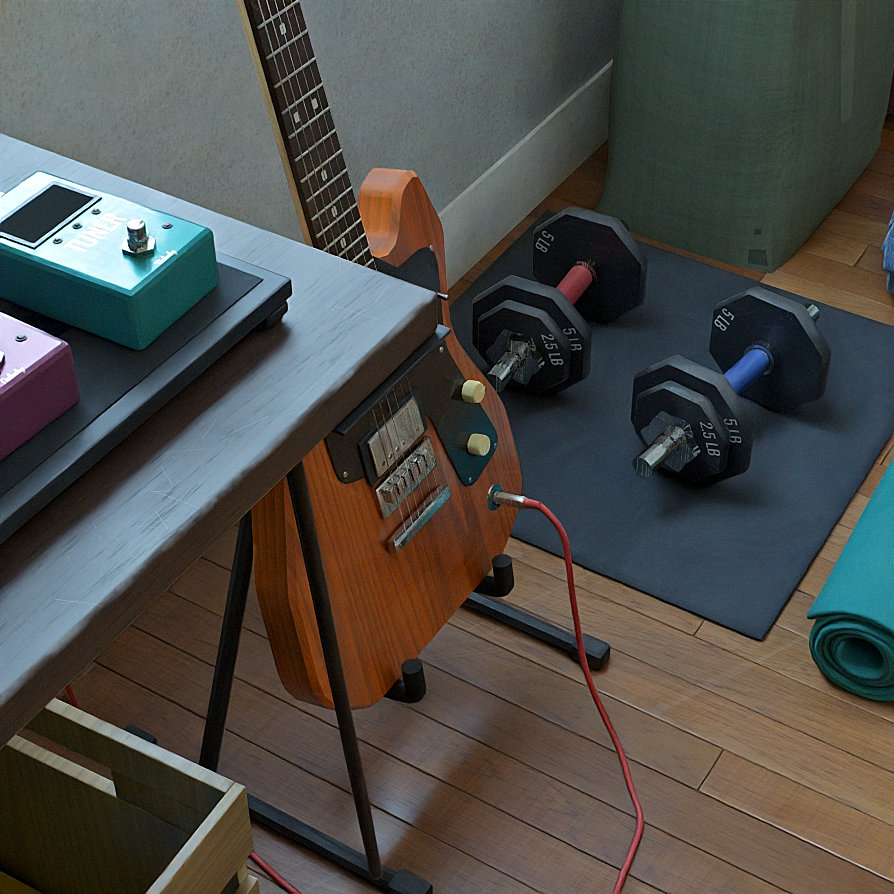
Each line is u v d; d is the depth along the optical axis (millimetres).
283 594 1363
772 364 1952
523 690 1699
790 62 2061
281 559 1354
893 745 1644
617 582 1809
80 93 1488
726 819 1581
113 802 1332
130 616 819
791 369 1952
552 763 1630
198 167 1673
